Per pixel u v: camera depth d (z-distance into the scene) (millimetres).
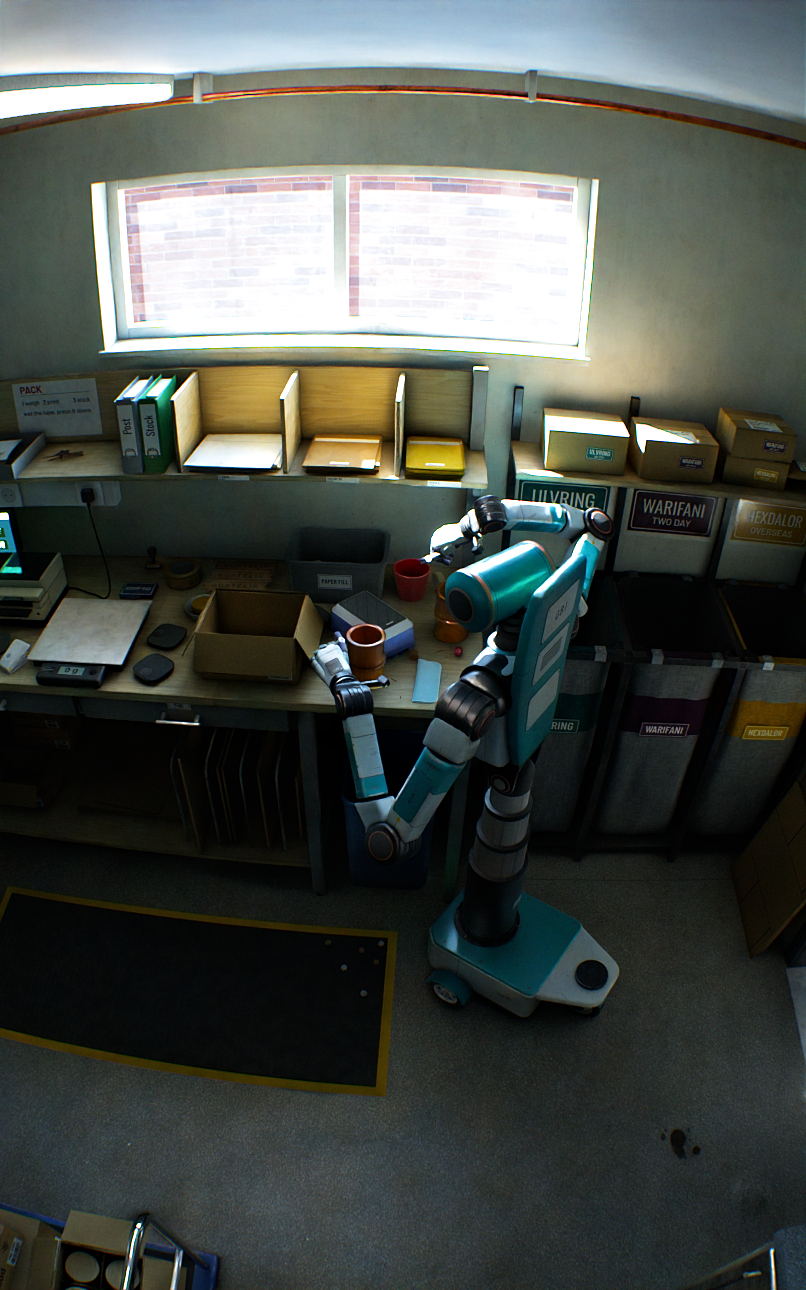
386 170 2000
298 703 2138
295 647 2121
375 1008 2386
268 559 2676
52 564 2381
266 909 2675
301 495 2548
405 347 2215
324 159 1898
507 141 1838
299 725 2240
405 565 2510
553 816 2756
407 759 2796
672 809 2720
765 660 2265
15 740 3044
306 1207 1863
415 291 5139
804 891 2293
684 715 2442
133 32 686
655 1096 2122
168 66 1257
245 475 2206
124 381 2290
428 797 1720
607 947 2562
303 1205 1868
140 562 2662
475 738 1677
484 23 749
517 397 2264
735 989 2401
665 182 1861
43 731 2933
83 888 2695
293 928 2616
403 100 1782
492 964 2281
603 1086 2162
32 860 2773
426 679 2199
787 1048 2203
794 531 2460
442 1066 2234
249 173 2014
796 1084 2096
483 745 1851
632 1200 1857
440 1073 2215
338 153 1886
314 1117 2091
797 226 1878
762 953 2503
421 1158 1995
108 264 2171
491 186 4644
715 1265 1655
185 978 2440
